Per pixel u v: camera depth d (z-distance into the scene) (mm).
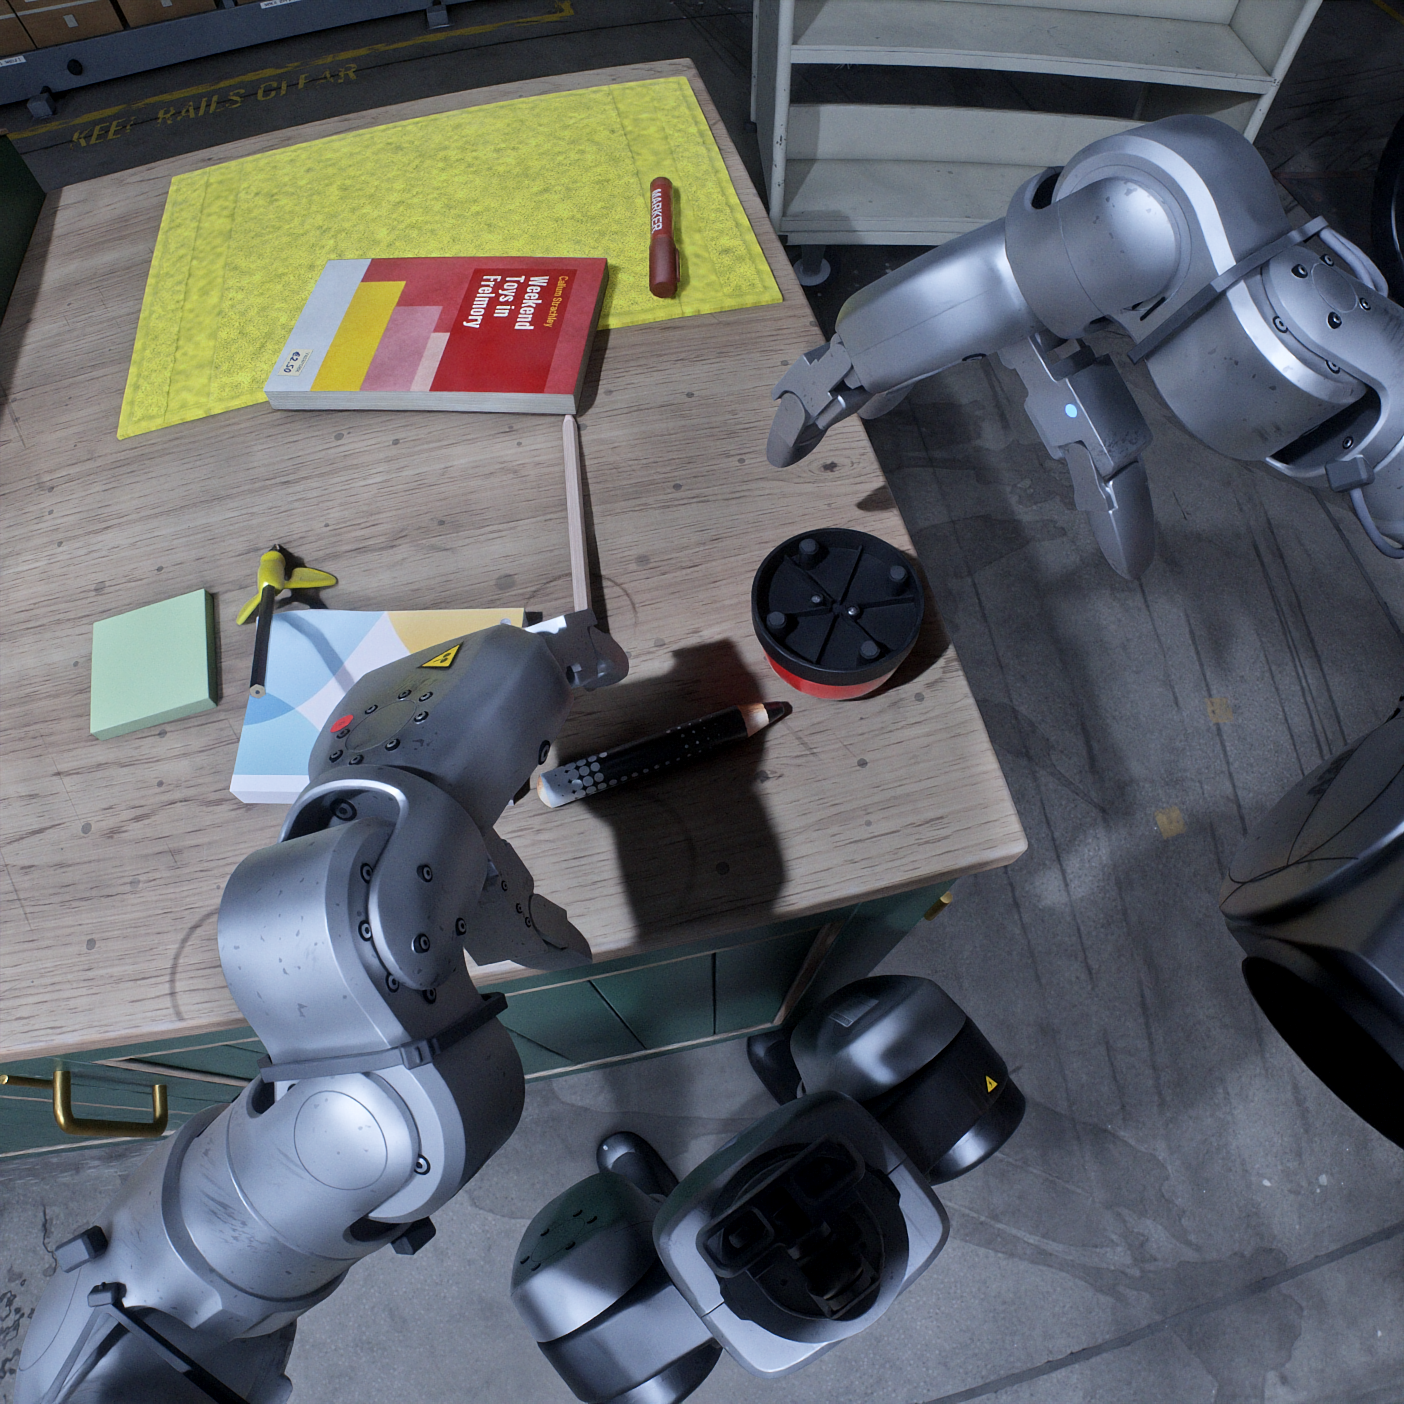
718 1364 993
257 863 224
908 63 1319
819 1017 610
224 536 547
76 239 705
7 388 620
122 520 555
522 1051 808
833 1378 983
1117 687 1405
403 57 2348
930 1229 418
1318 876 157
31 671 505
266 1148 209
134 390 604
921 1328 1007
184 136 2208
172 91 2339
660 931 438
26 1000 416
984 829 458
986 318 282
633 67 797
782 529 542
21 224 696
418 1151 207
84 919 436
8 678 503
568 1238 488
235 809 465
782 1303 361
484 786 273
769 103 1547
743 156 2051
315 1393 968
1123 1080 1139
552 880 449
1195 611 1468
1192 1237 1040
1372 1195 1048
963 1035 519
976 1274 1035
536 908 314
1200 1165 1082
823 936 573
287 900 210
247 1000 210
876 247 1887
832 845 456
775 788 470
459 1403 969
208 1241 214
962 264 278
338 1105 204
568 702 318
